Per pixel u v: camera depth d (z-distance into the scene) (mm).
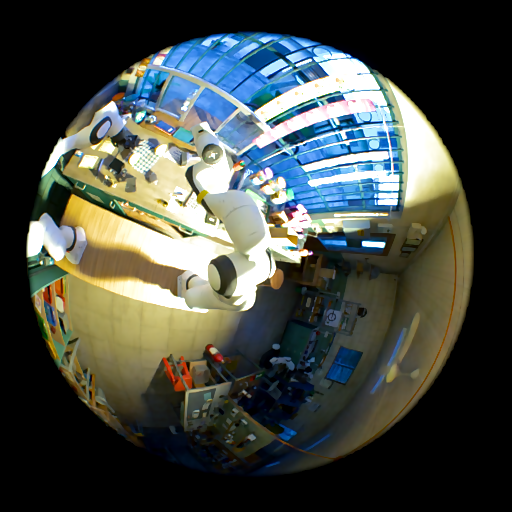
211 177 428
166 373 1268
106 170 348
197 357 1712
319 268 2484
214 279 317
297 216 1108
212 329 1900
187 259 862
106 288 490
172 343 1463
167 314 1448
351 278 2946
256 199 1004
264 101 1529
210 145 304
